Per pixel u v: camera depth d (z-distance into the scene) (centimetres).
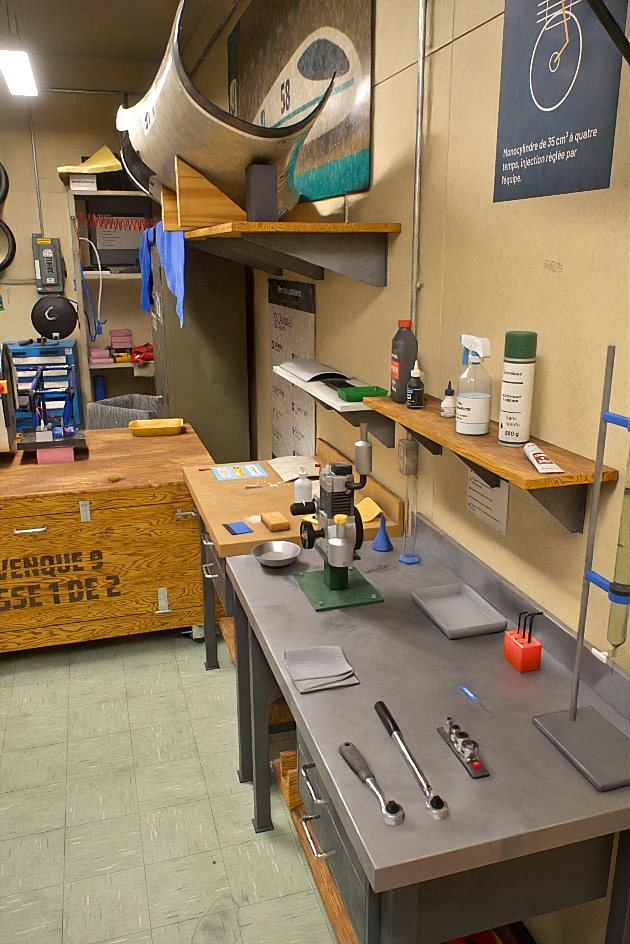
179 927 202.0
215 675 322.6
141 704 302.1
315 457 322.5
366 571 206.7
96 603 324.8
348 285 275.8
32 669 328.1
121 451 369.6
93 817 241.6
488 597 188.2
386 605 186.7
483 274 182.4
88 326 609.3
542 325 160.6
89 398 605.8
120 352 640.2
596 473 124.6
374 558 215.5
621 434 139.4
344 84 258.7
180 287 328.2
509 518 180.5
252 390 457.7
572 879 134.0
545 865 131.0
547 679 154.0
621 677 141.1
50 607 319.4
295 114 318.5
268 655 168.1
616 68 132.3
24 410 440.4
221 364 431.9
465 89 183.0
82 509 311.5
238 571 207.1
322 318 309.6
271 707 261.9
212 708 299.2
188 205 241.9
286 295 358.9
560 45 146.6
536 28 153.6
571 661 156.2
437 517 219.4
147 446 378.9
